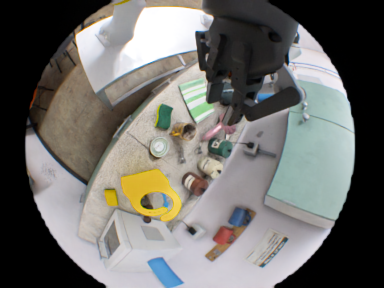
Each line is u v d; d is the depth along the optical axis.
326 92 0.163
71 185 0.581
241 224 0.401
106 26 0.104
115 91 0.951
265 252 0.238
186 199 0.725
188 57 1.357
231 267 0.268
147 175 0.469
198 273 0.308
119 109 1.045
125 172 0.440
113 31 0.141
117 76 0.299
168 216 0.258
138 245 0.276
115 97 0.974
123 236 0.272
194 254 0.434
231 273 0.232
